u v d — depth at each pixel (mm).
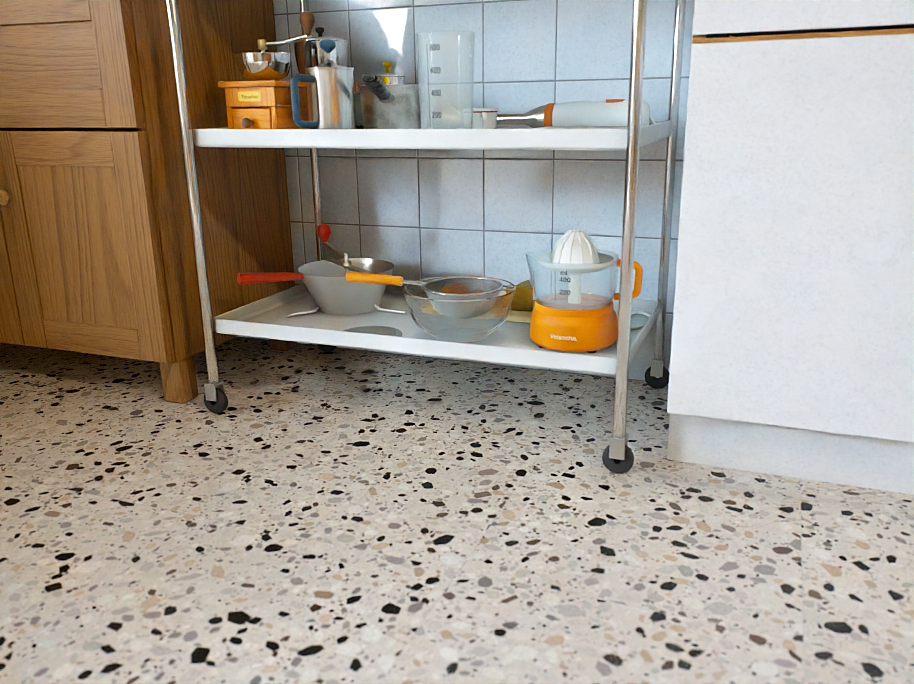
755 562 1031
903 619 918
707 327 1182
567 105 1427
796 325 1136
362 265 1748
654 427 1454
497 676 835
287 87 1439
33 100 1490
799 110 1061
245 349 1954
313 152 1781
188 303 1586
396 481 1264
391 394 1638
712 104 1098
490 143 1220
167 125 1488
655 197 1579
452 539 1095
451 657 865
